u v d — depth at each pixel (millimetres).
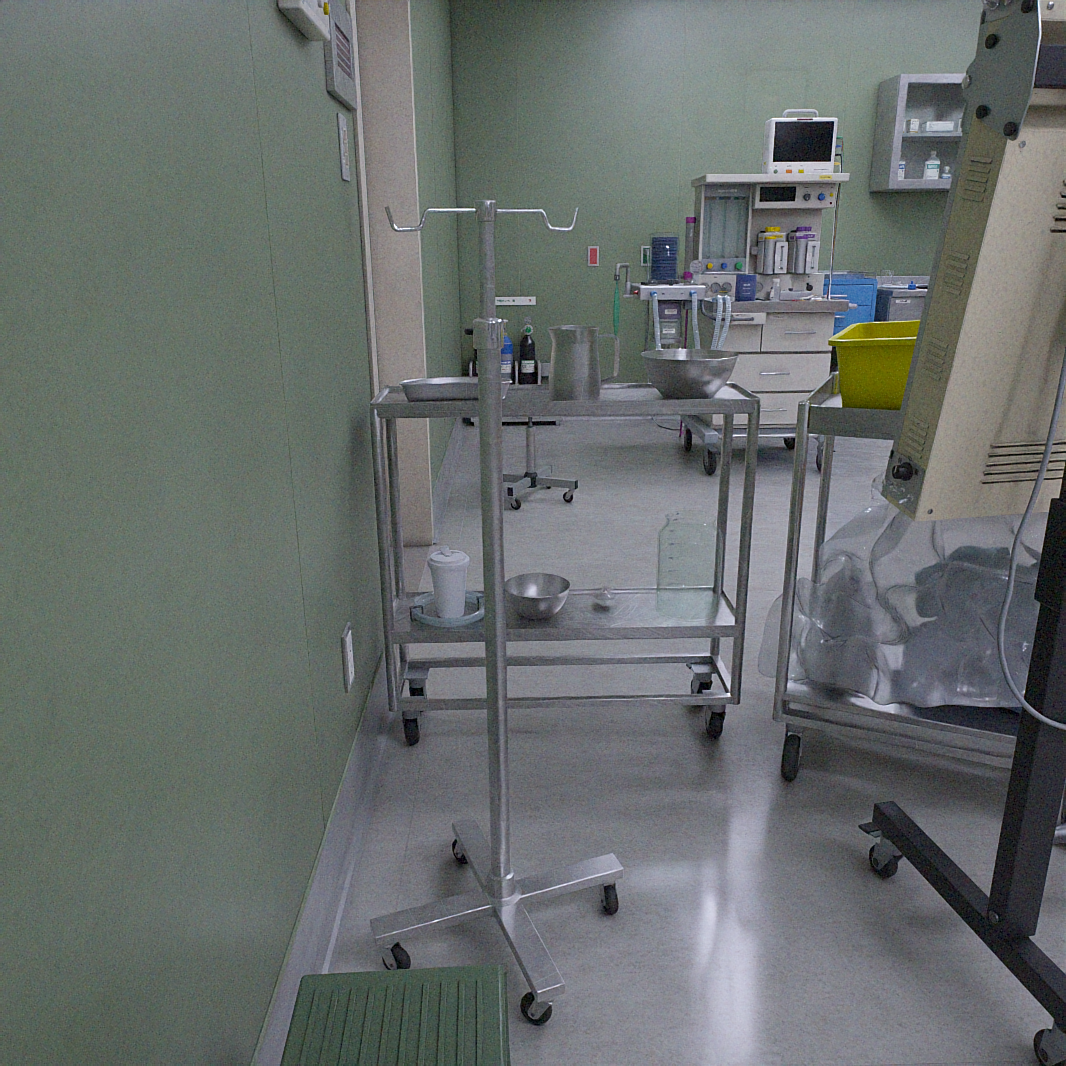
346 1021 863
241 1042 1056
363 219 1975
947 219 1113
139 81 807
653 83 5403
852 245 5722
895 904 1578
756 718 2200
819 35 5351
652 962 1454
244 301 1112
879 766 1994
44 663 628
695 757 2034
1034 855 1266
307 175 1472
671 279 4315
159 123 851
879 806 1619
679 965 1448
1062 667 1174
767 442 5273
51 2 654
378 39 2958
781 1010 1362
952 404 1148
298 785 1346
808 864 1681
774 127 4360
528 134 5468
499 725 1374
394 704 2005
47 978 627
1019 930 1305
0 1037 570
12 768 587
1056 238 1072
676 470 4633
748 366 4449
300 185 1421
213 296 997
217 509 998
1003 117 999
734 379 4466
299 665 1363
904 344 1597
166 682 846
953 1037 1315
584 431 5628
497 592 1308
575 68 5366
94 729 701
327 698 1561
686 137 5500
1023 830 1247
